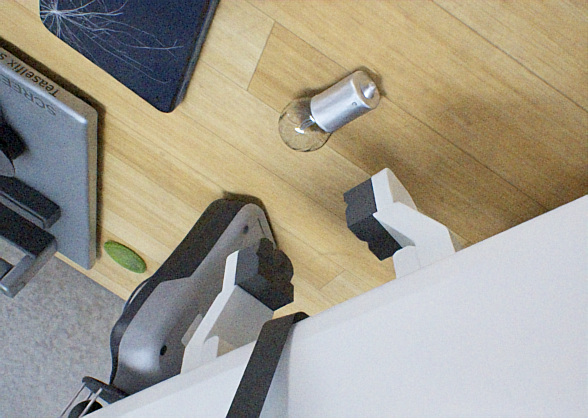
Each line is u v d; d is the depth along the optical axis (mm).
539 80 155
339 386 88
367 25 168
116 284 526
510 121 170
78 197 348
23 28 257
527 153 177
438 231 105
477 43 155
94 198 356
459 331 79
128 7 198
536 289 75
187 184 302
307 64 191
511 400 68
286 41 188
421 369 80
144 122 272
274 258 157
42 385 498
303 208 265
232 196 289
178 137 268
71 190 344
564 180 178
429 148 195
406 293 91
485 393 71
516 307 76
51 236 436
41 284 539
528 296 75
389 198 124
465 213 213
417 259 104
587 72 147
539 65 152
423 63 169
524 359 70
